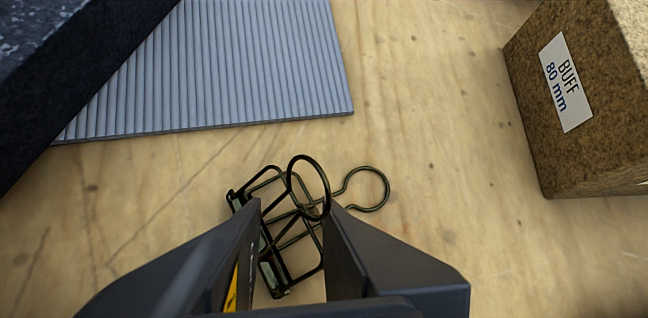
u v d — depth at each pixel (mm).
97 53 151
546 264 188
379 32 225
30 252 137
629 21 160
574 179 181
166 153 164
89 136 154
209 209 159
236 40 192
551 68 197
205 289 71
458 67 229
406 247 94
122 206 151
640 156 148
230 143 173
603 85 165
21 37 125
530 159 213
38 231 140
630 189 200
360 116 197
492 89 229
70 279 136
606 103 163
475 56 237
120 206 151
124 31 161
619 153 157
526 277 182
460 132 209
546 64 201
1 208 140
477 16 253
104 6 145
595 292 188
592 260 195
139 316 61
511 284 179
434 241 178
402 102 207
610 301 188
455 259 177
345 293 96
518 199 200
